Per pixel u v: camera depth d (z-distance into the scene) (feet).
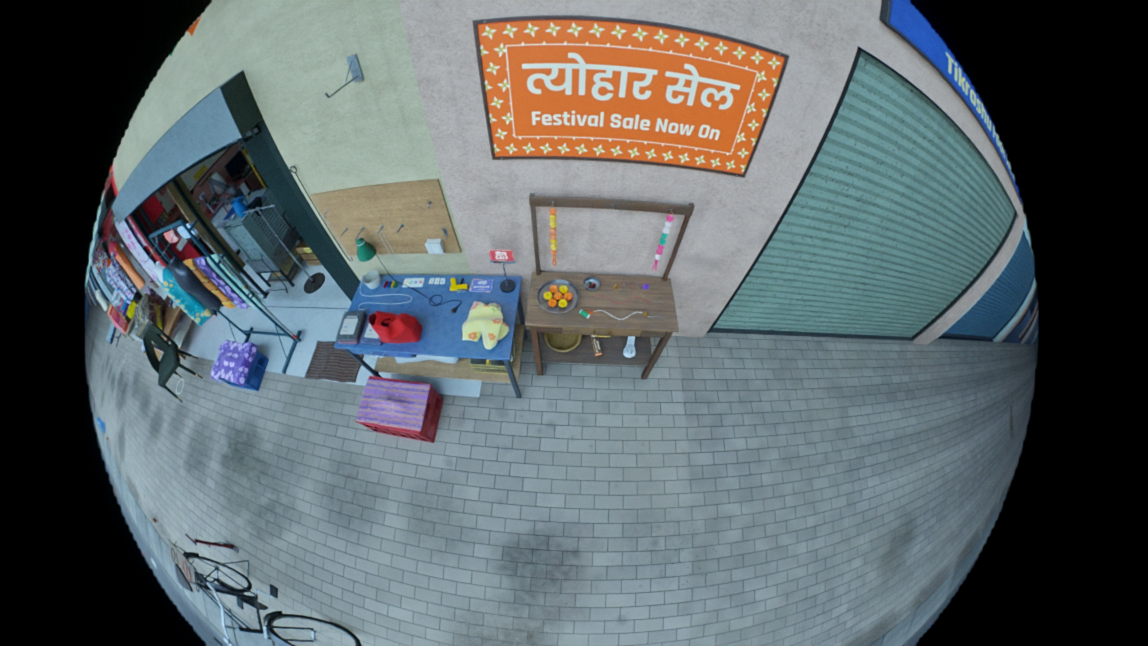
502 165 4.884
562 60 3.410
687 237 5.974
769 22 2.522
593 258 6.666
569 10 2.849
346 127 4.090
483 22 2.937
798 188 4.790
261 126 3.718
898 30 1.506
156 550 3.559
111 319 6.698
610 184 5.115
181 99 2.373
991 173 2.355
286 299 9.959
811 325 8.688
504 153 4.663
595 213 5.664
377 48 3.088
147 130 2.250
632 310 6.440
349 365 8.617
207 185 9.541
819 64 2.776
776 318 8.485
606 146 4.491
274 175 5.115
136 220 4.553
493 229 6.093
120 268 7.230
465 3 2.727
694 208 5.370
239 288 6.465
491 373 7.732
